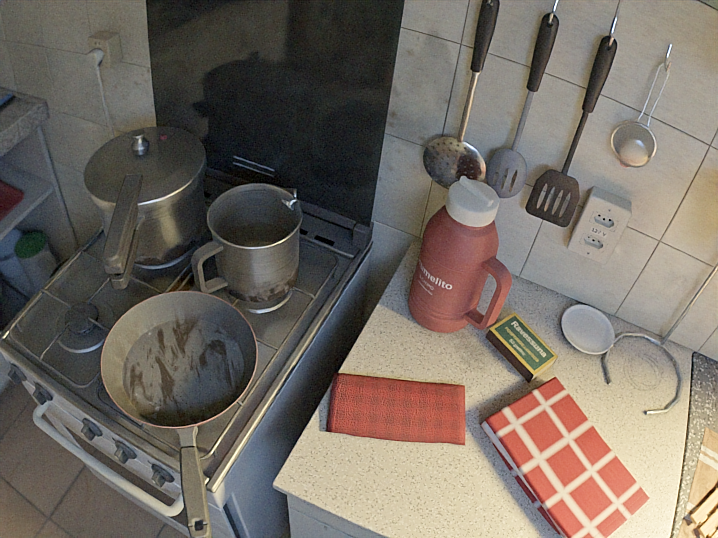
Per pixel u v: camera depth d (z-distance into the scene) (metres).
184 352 0.833
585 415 0.791
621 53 0.643
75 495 1.441
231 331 0.859
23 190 1.469
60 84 1.193
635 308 0.922
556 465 0.728
